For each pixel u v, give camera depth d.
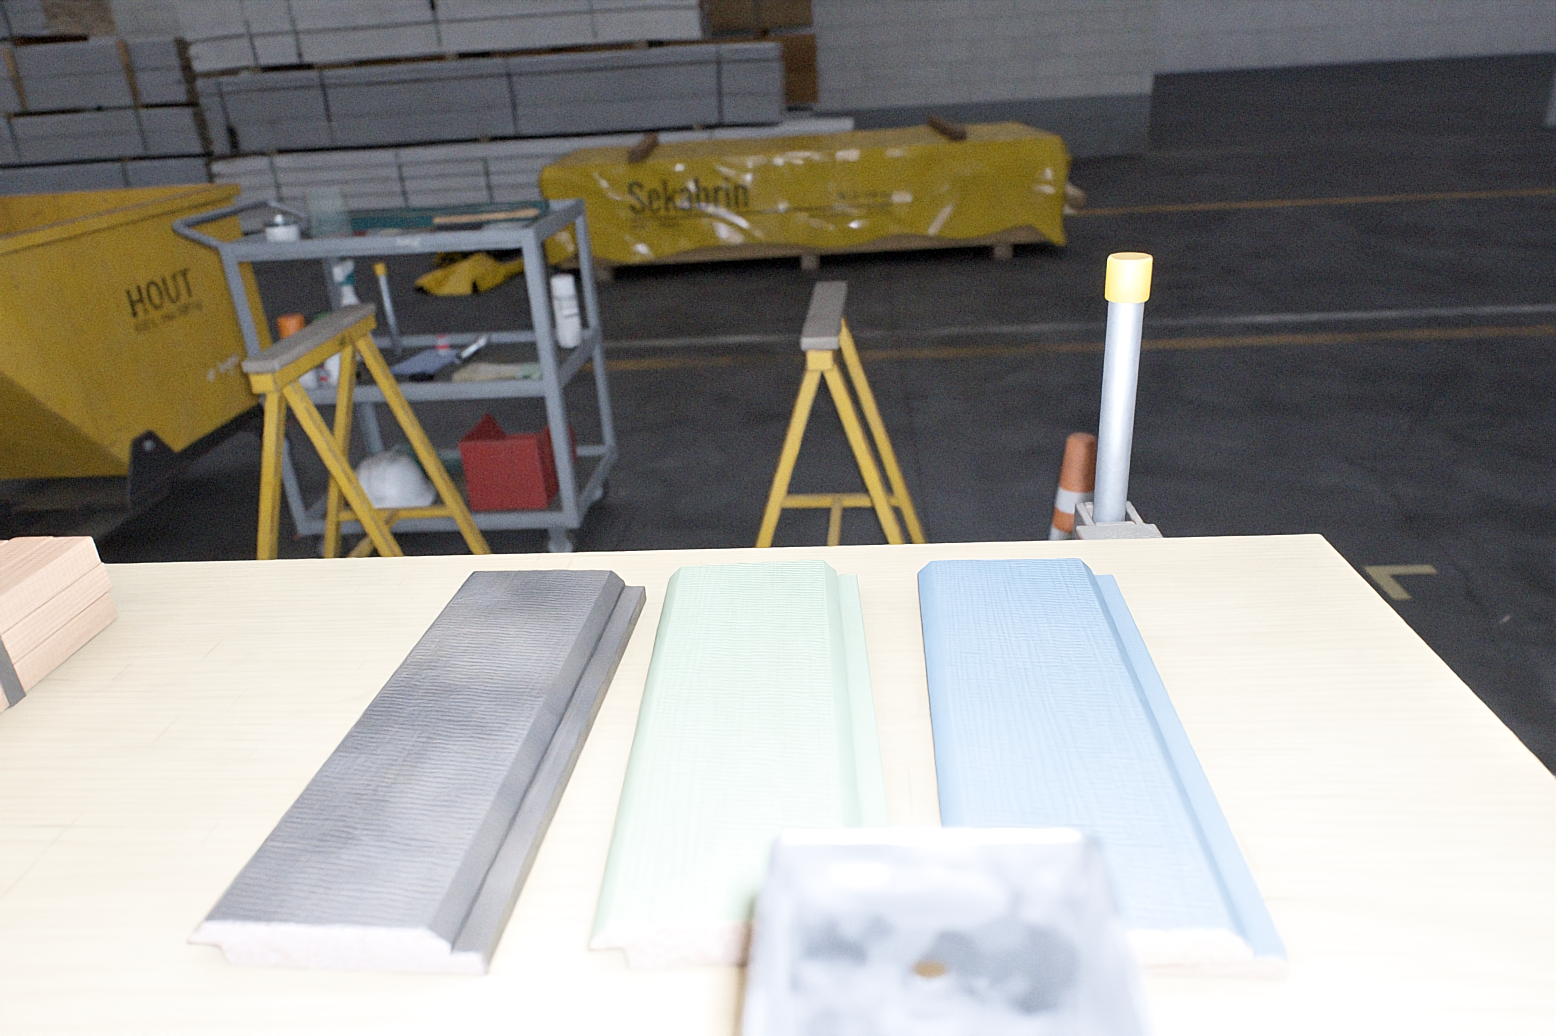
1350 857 0.430
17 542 0.661
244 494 3.382
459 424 3.916
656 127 9.148
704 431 3.686
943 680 0.528
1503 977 0.372
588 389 4.234
